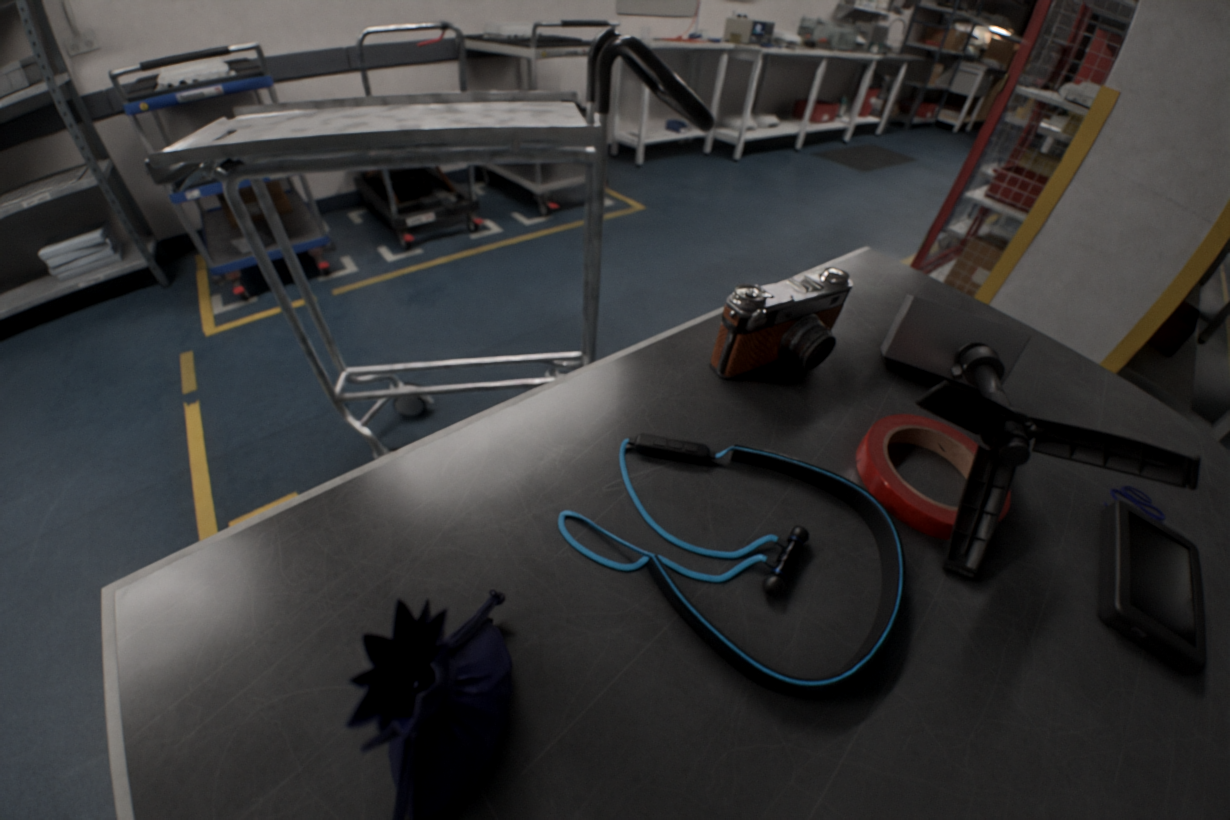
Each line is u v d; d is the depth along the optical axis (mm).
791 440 344
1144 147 957
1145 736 197
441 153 787
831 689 220
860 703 218
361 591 251
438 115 820
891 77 4831
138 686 207
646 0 2996
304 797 184
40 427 1423
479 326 1893
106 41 1618
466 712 171
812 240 2656
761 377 395
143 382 1600
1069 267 1241
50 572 1064
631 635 241
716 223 2758
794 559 264
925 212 3180
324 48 2185
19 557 1082
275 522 279
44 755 777
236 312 1936
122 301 2006
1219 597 251
